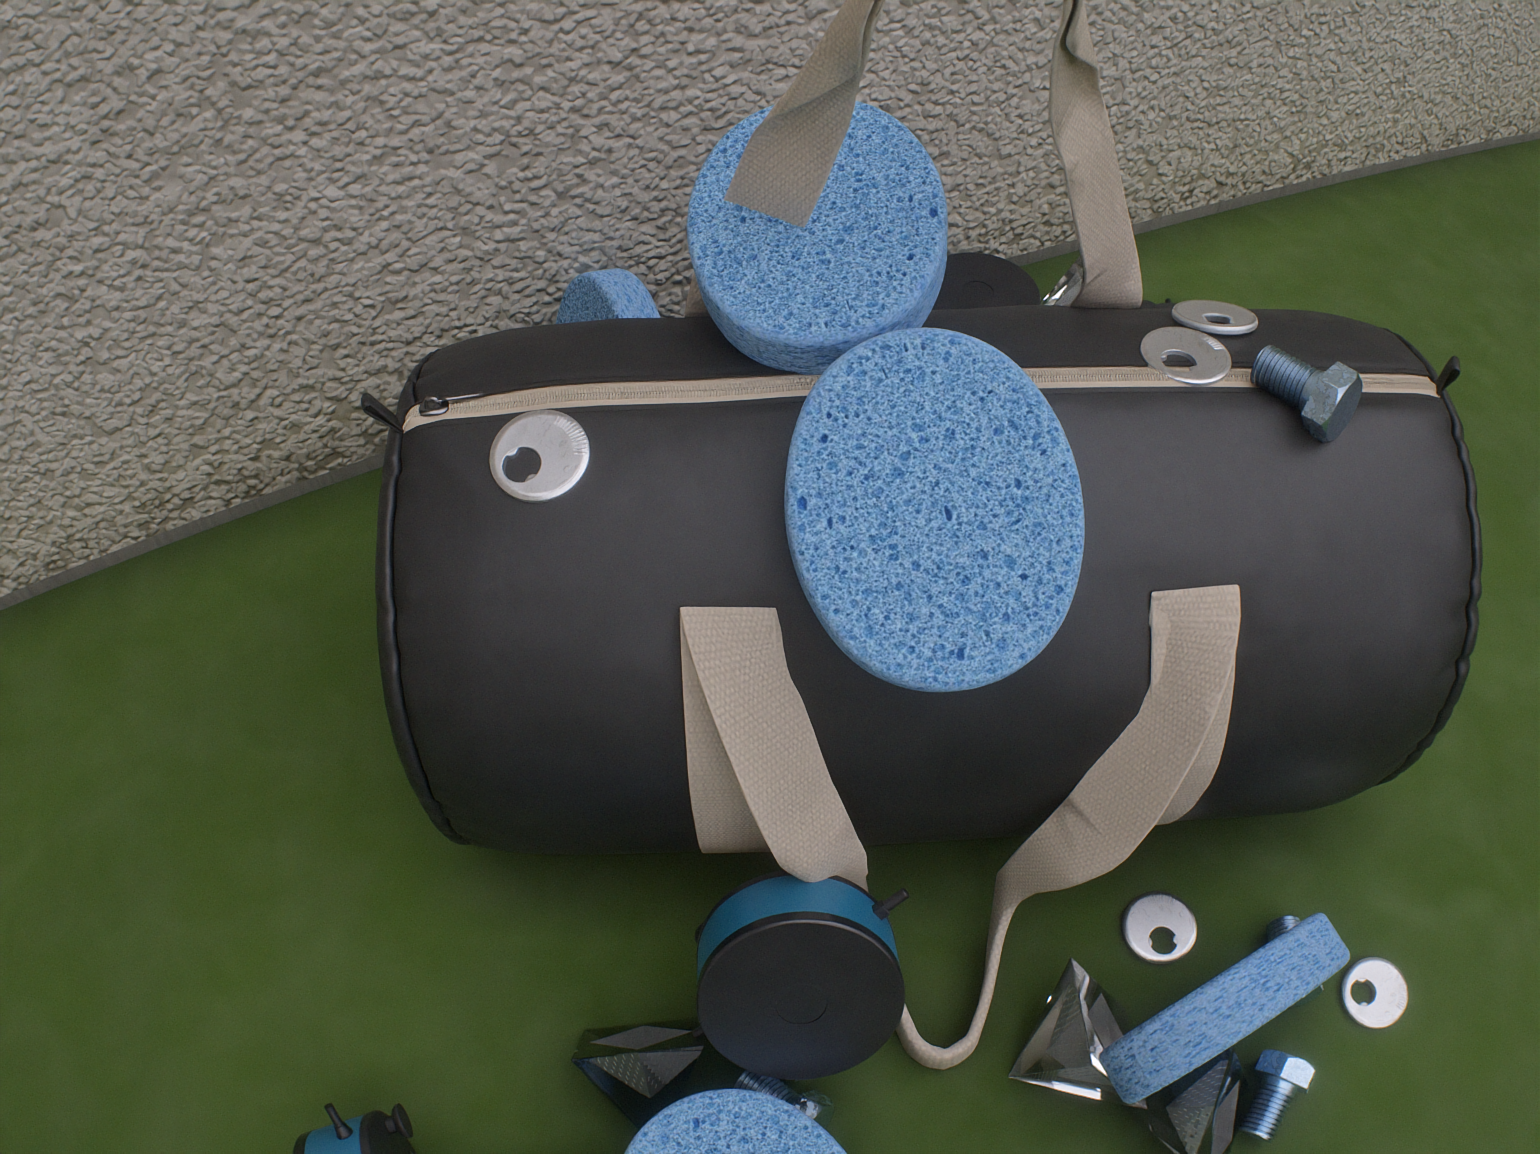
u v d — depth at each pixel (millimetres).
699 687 465
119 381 641
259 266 632
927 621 429
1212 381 481
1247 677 472
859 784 495
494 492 462
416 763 490
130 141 537
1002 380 440
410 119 607
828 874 505
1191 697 458
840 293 473
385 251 664
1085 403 474
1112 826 489
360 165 615
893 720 475
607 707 467
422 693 468
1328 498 465
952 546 433
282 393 705
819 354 473
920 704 472
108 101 514
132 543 735
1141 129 843
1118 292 554
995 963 562
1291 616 466
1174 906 593
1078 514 436
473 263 698
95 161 534
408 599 462
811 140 454
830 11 665
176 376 659
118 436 669
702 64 659
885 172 495
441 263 688
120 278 593
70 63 487
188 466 712
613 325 527
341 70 567
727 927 489
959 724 477
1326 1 808
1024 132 801
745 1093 492
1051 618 430
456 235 678
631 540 460
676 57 649
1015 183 835
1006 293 814
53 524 691
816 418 438
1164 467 466
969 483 436
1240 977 446
